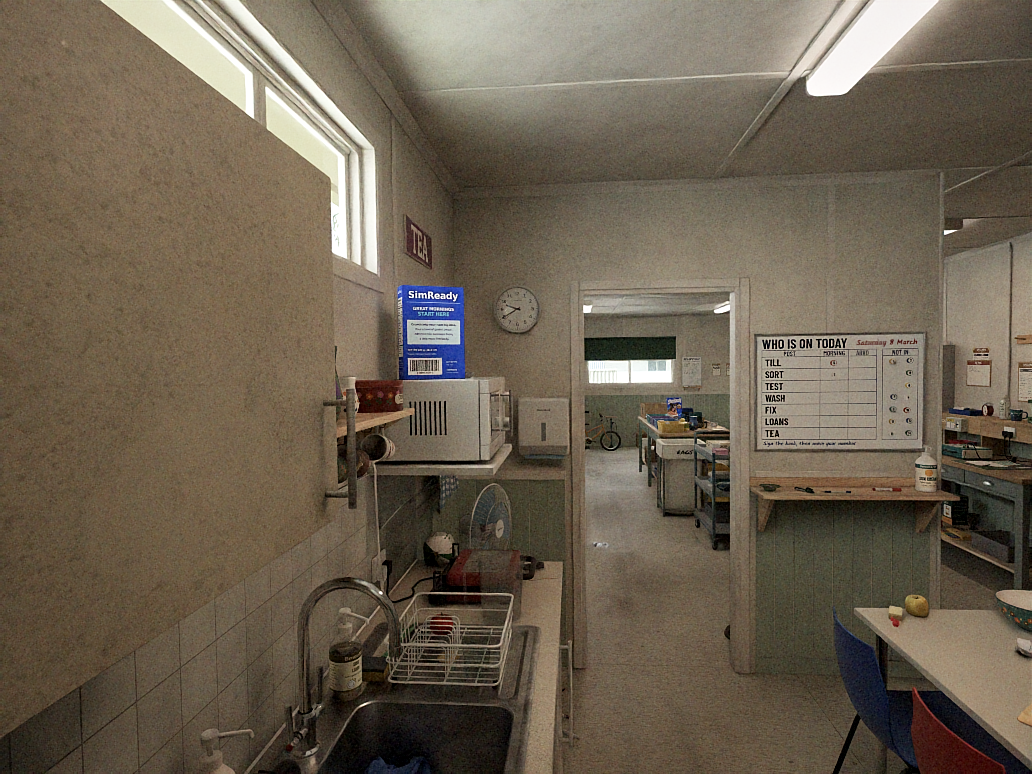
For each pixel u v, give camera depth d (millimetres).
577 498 3368
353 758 1368
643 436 12246
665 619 4042
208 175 589
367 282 1934
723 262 3270
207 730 983
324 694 1474
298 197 783
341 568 1687
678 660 3482
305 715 1239
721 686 3196
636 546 5666
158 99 519
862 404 3220
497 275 3378
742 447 3281
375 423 1484
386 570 1975
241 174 648
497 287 3381
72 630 424
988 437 5055
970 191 3541
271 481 706
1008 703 1682
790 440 3259
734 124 2498
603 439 12644
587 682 3254
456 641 1656
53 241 412
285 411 742
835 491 3093
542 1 1635
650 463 8407
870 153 2869
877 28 1650
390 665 1622
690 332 12417
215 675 1092
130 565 480
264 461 690
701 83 2127
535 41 1837
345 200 1992
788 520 3285
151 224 509
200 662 1049
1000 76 2105
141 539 493
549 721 1350
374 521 1969
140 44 498
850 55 1797
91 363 444
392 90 2126
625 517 6742
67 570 421
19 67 388
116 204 470
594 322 12578
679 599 4381
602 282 3314
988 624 2185
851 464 3250
